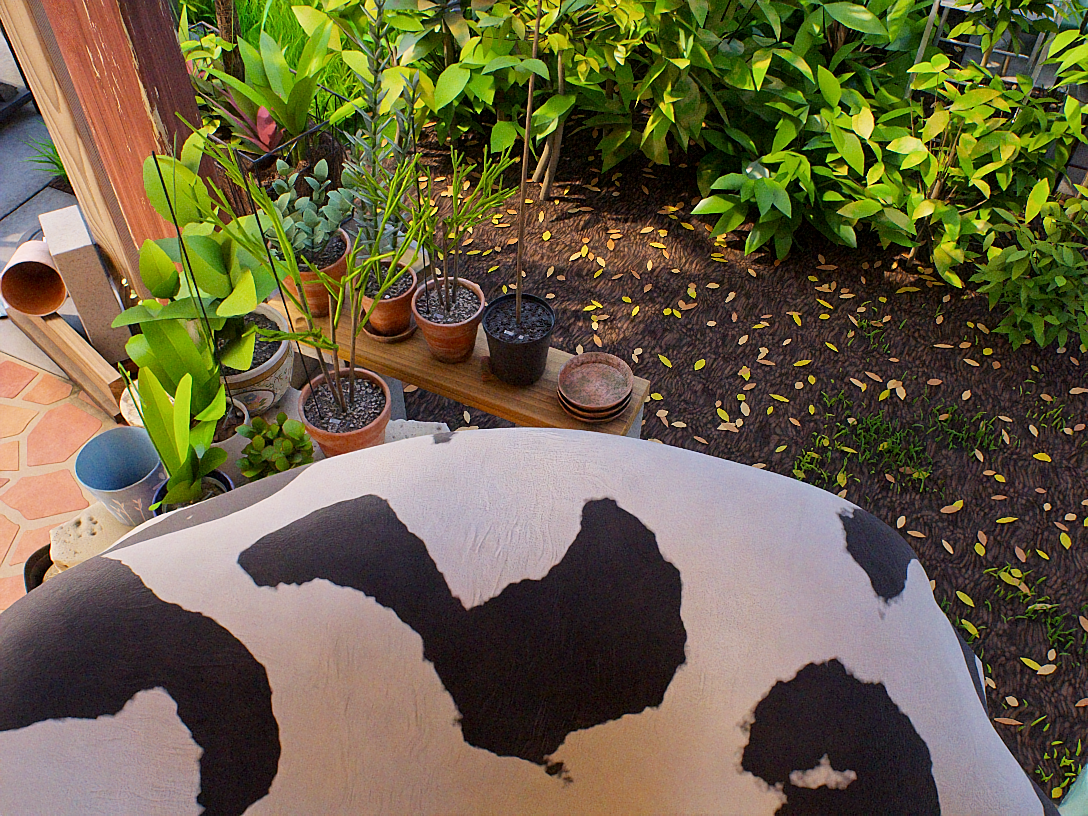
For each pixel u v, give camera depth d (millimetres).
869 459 2365
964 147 2473
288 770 795
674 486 886
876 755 788
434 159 3138
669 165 2963
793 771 784
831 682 800
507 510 883
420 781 836
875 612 833
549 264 2815
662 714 836
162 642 799
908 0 2701
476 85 2684
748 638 817
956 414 2462
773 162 2729
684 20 2624
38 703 753
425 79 2851
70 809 714
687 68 2683
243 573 832
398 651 813
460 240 2879
